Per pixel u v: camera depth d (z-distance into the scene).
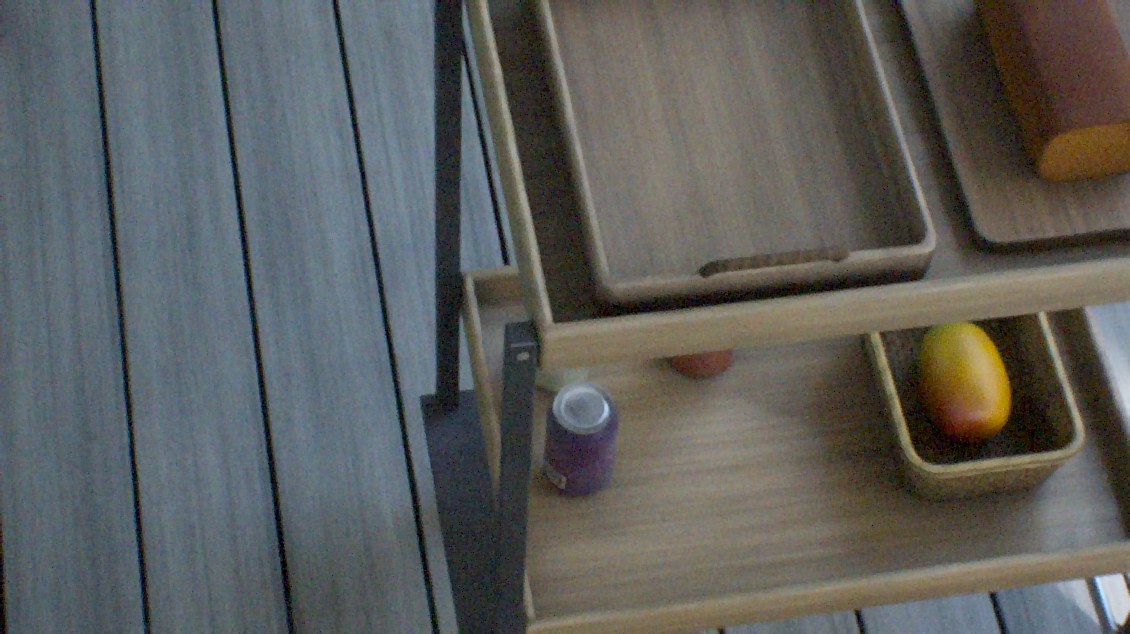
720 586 2.312
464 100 3.040
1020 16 1.996
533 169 1.999
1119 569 2.339
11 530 2.677
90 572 2.652
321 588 2.650
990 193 1.978
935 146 2.027
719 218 1.967
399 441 2.759
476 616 2.487
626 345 1.892
